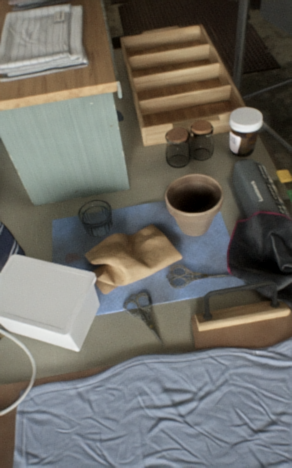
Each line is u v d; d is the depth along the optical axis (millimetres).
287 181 861
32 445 605
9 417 635
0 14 936
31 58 728
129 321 727
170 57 1228
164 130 998
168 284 762
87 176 884
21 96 707
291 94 2546
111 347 699
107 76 721
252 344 670
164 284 763
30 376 681
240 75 2121
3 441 613
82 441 602
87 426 614
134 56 1213
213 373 646
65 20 820
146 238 821
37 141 793
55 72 747
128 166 985
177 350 685
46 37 778
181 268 782
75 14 836
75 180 888
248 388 627
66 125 774
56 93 706
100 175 887
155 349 689
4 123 751
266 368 643
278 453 568
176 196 810
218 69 1154
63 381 660
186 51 1221
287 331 679
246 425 594
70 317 627
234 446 579
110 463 580
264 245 754
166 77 1150
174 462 574
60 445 602
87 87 706
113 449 591
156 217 869
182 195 820
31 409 638
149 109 1087
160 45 1319
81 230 867
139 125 1069
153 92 1164
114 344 702
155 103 1075
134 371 660
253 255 775
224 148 992
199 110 1089
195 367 654
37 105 732
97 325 728
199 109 1092
